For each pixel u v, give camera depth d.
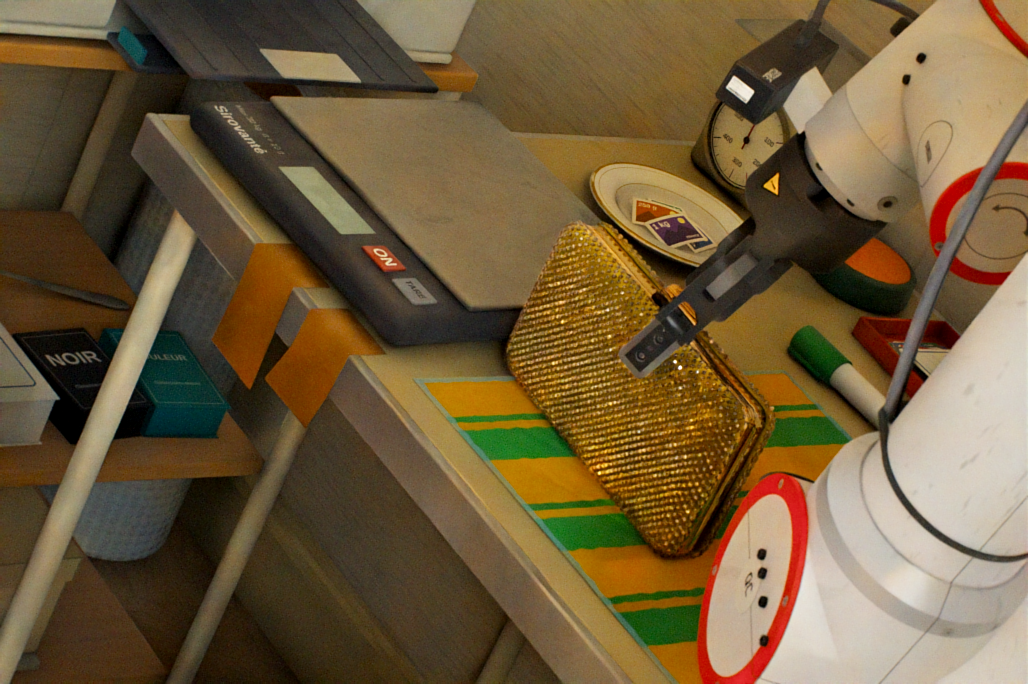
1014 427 1.360
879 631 1.442
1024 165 1.566
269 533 2.916
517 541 1.751
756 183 1.747
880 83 1.693
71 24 2.128
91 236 2.905
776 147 2.256
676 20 2.520
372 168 2.001
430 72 2.360
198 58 2.094
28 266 2.674
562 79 2.625
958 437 1.382
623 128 2.569
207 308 2.788
